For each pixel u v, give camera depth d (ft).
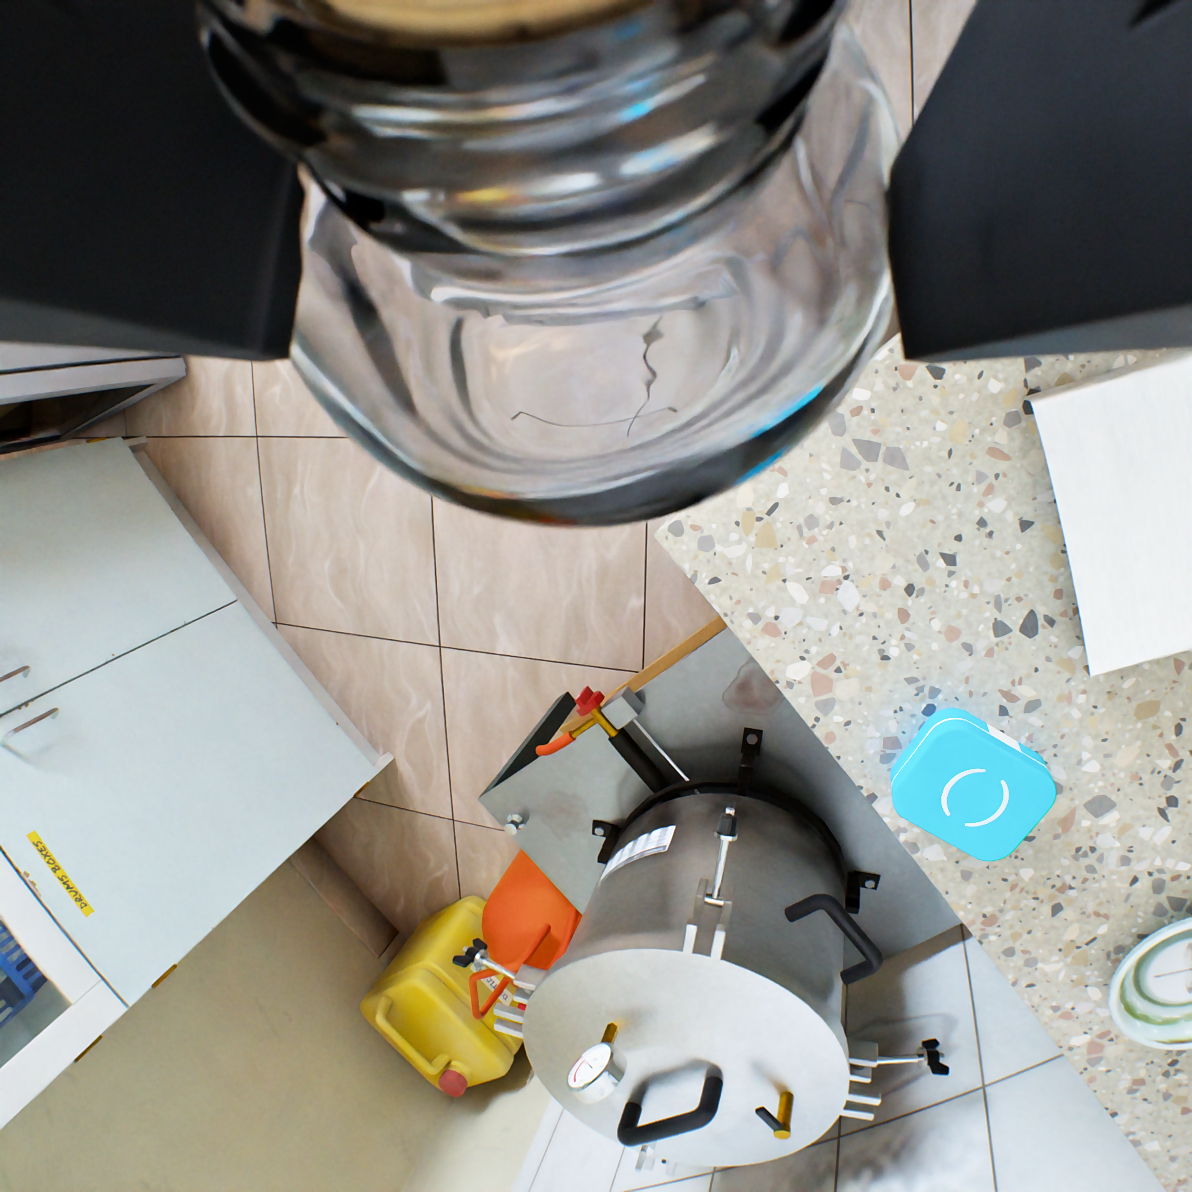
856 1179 2.436
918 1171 2.287
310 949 5.199
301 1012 4.817
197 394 5.021
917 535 1.088
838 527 1.122
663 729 3.292
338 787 4.703
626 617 4.496
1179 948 1.085
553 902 4.112
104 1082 3.582
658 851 2.702
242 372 4.856
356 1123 4.535
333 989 5.119
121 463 4.858
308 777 4.573
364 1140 4.487
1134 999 1.125
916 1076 2.699
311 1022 4.820
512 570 4.636
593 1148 3.631
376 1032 5.133
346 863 5.802
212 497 5.214
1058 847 1.140
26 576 3.818
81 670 3.787
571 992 2.245
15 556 3.825
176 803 3.781
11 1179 2.912
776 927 2.308
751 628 1.205
